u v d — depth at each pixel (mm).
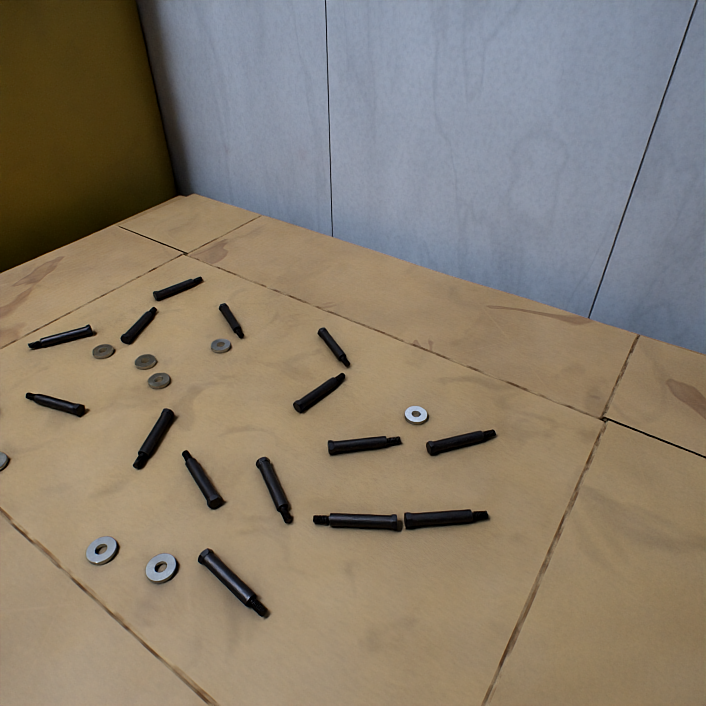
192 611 356
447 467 451
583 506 420
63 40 735
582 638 343
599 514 415
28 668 329
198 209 860
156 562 379
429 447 457
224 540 397
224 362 559
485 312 631
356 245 764
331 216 821
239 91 790
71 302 648
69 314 628
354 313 630
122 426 488
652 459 457
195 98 846
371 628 347
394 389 526
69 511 417
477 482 438
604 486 435
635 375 542
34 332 600
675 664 330
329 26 658
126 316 625
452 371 547
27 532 403
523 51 555
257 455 461
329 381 521
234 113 818
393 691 319
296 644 340
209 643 340
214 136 867
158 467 451
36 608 358
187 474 445
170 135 925
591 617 353
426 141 668
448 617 353
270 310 634
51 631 346
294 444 471
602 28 508
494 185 650
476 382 534
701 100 495
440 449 458
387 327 608
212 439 475
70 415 499
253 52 740
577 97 550
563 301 681
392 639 342
